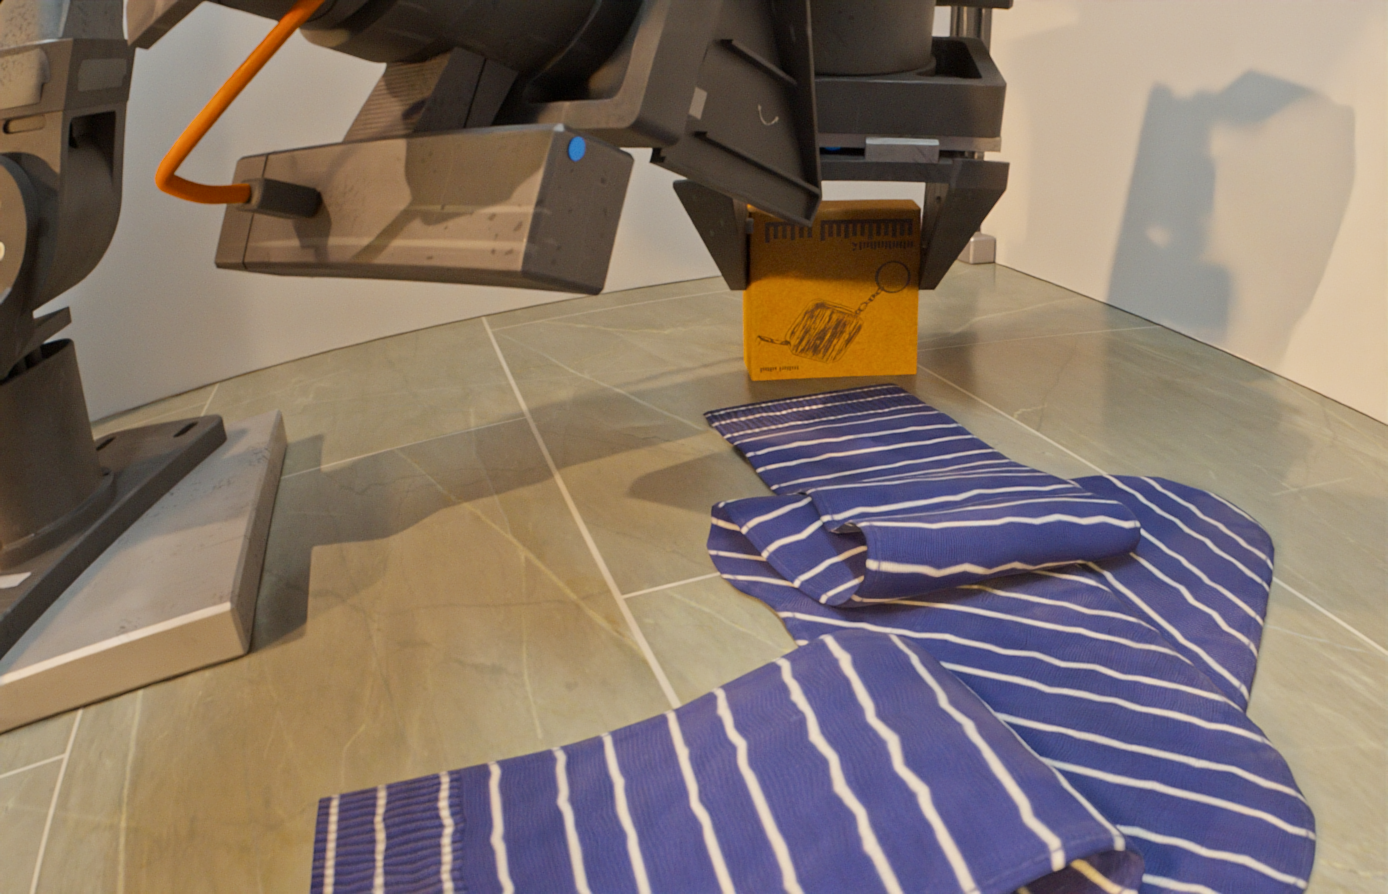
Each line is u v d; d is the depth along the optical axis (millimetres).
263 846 172
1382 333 401
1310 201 411
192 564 234
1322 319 427
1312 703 236
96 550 236
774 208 275
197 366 430
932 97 288
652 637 245
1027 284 585
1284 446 379
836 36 272
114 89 192
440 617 248
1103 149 517
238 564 235
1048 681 230
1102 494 322
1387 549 309
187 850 167
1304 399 432
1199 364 464
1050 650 241
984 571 255
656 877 174
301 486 320
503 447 348
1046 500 276
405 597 256
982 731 190
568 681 227
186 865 163
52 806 169
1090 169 531
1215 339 489
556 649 238
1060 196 560
